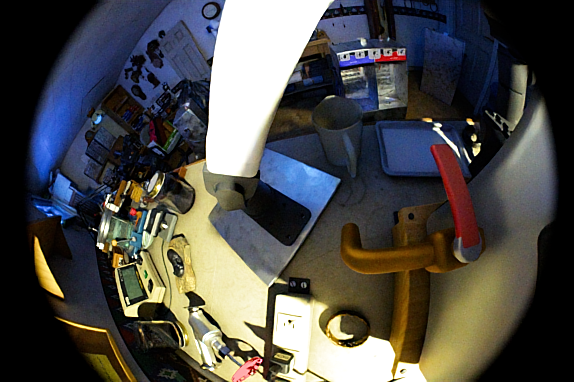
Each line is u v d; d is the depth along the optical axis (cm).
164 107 209.9
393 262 5.5
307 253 23.5
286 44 6.3
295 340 15.0
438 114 110.0
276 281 23.0
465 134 18.6
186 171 49.3
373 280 18.1
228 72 7.4
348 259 6.7
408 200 21.0
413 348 6.4
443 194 18.6
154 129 165.2
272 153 34.7
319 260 22.3
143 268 31.6
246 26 5.1
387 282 17.1
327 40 106.3
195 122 125.1
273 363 11.6
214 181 16.1
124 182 85.5
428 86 116.5
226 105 9.5
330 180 26.7
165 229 37.2
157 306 26.1
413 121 24.7
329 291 19.6
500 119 7.3
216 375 15.3
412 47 119.4
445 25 56.6
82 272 18.6
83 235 55.6
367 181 25.1
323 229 24.3
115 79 132.3
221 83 8.0
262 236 26.5
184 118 116.2
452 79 82.1
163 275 32.3
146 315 22.3
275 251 24.4
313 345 16.0
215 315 22.9
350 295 18.3
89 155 121.5
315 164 30.5
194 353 18.9
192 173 46.8
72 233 38.5
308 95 187.0
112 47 50.7
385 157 25.3
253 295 22.9
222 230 30.2
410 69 151.1
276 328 16.6
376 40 62.4
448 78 85.8
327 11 104.1
